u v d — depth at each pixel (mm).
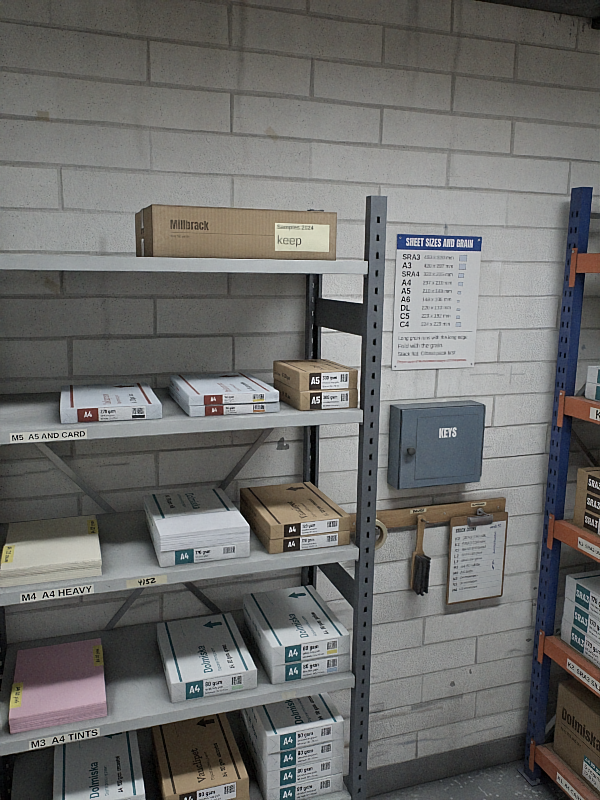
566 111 2215
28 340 1822
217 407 1562
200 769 1786
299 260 1535
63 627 1989
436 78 2054
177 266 1452
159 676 1768
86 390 1667
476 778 2553
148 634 1969
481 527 2359
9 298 1789
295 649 1737
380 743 2426
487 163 2158
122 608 1994
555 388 2316
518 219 2229
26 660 1767
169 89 1823
